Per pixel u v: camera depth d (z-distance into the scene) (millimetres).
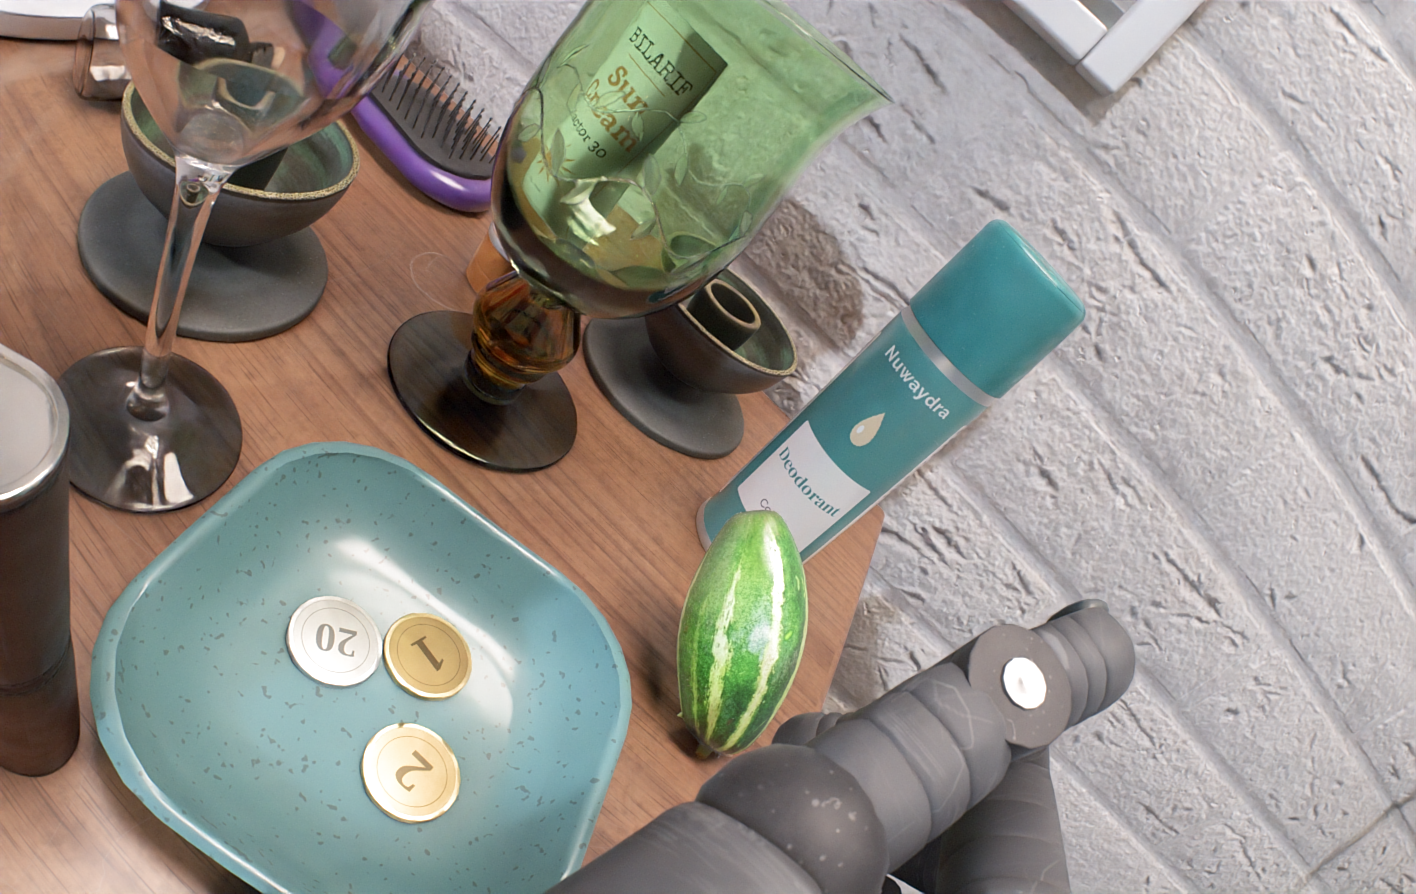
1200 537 375
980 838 80
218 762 128
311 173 231
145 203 207
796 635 215
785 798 67
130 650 118
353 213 289
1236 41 280
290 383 214
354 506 187
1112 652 93
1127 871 472
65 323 168
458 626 193
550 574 202
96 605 134
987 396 240
